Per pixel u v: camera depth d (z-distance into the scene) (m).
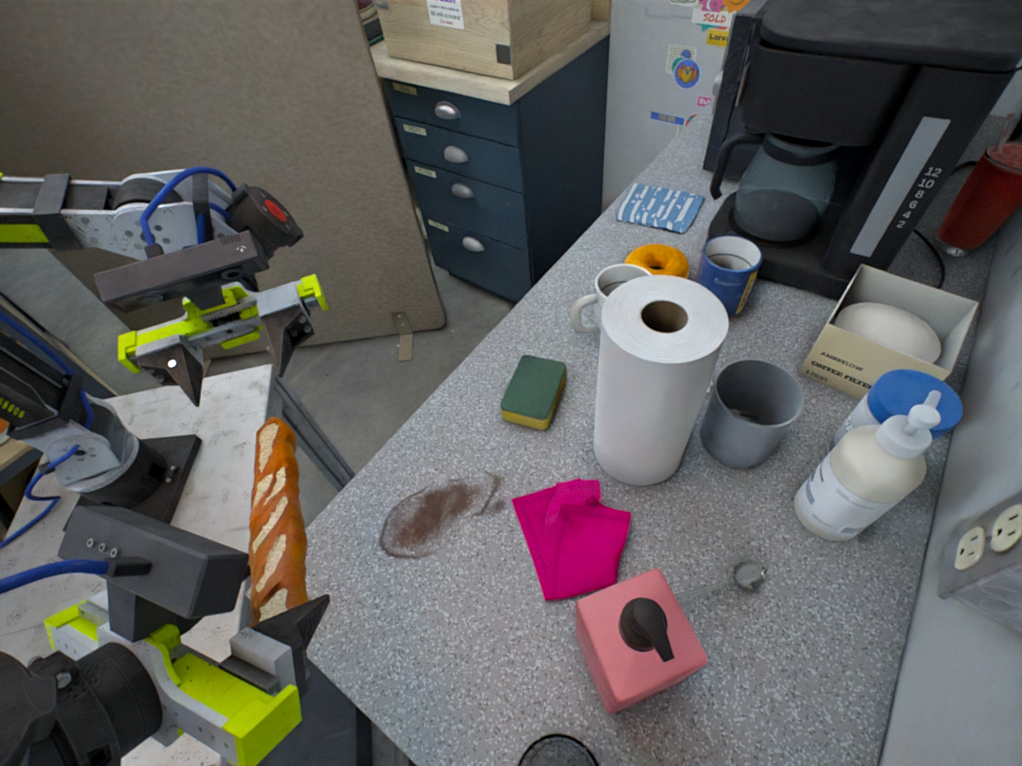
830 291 0.733
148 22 1.152
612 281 0.714
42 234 0.420
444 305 2.132
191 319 0.469
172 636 0.270
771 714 0.445
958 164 0.927
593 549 0.532
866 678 0.455
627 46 1.578
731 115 0.866
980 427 0.543
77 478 0.625
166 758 0.512
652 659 0.368
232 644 0.278
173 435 0.771
